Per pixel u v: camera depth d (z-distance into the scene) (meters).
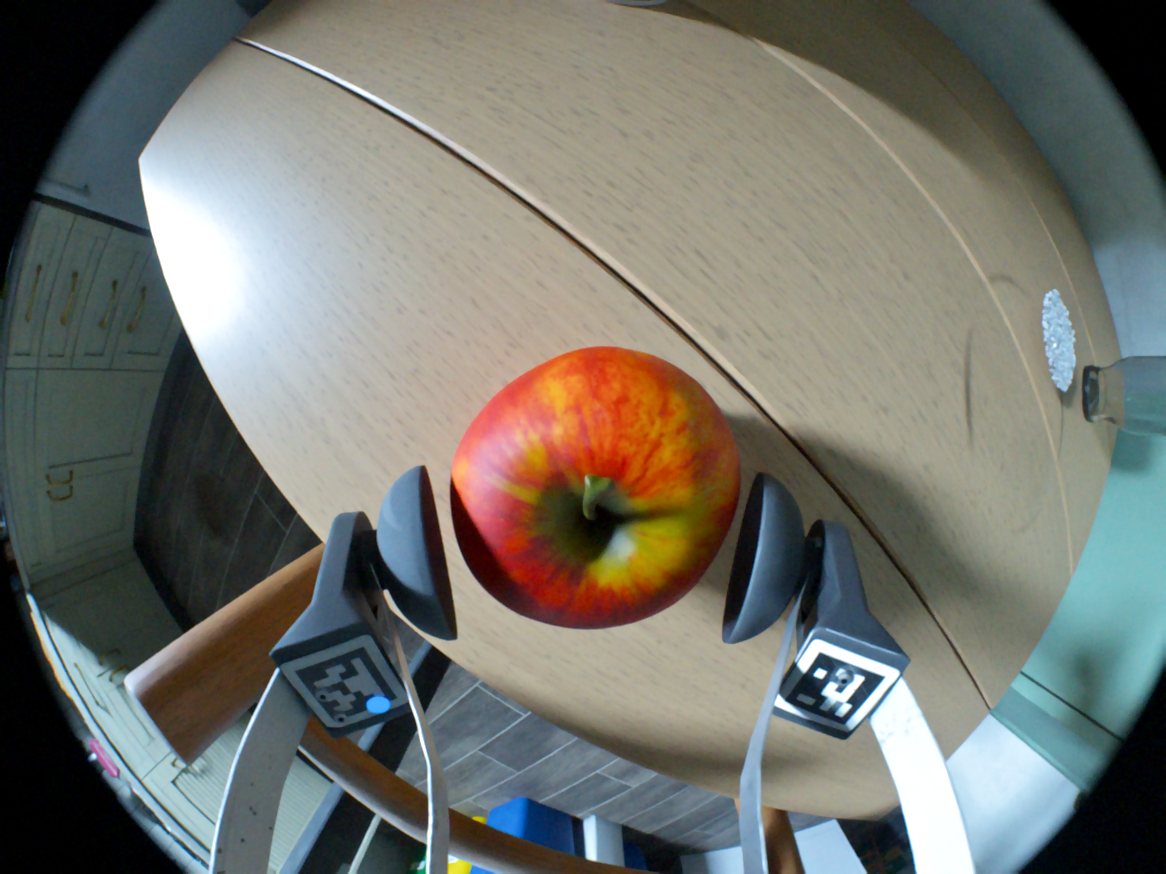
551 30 0.116
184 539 0.866
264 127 0.113
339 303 0.122
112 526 0.588
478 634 0.130
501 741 0.933
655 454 0.067
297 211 0.118
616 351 0.082
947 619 0.138
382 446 0.125
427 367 0.124
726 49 0.119
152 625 0.621
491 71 0.117
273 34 0.103
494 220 0.122
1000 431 0.133
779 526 0.069
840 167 0.124
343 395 0.124
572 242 0.124
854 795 0.147
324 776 0.848
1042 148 0.122
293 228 0.118
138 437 0.672
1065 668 0.111
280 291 0.120
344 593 0.053
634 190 0.123
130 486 0.677
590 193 0.122
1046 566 0.143
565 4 0.115
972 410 0.132
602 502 0.071
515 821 0.818
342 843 0.113
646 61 0.119
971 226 0.127
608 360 0.076
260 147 0.114
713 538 0.073
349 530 0.068
